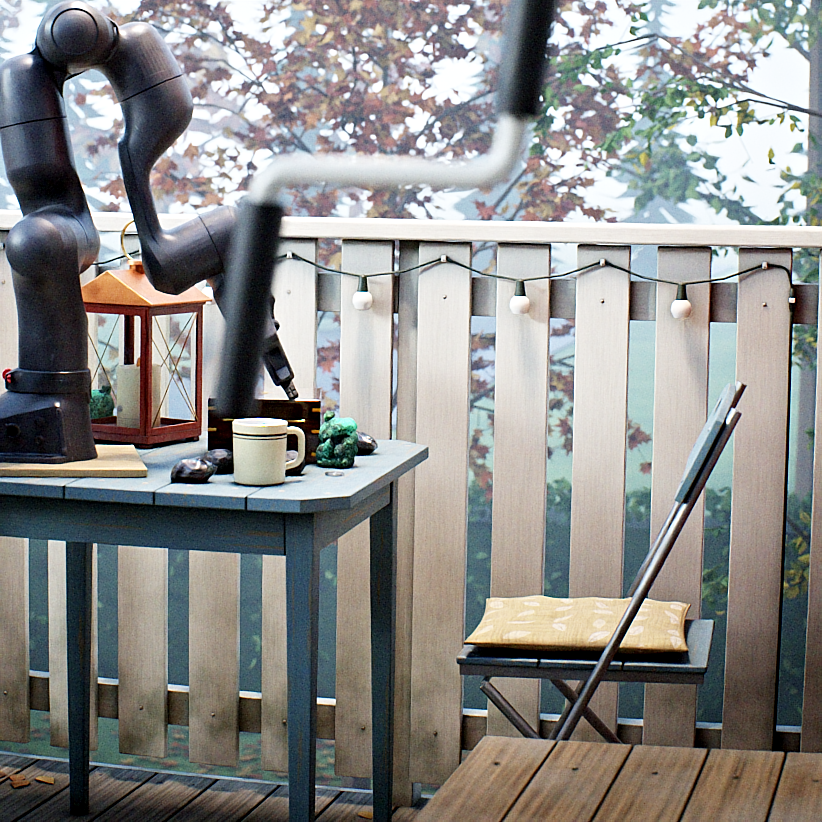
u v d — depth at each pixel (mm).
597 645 3220
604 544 3836
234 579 4017
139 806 3909
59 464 3313
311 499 3127
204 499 3150
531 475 3874
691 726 3786
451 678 3905
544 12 1058
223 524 3203
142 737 4061
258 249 1092
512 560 3880
